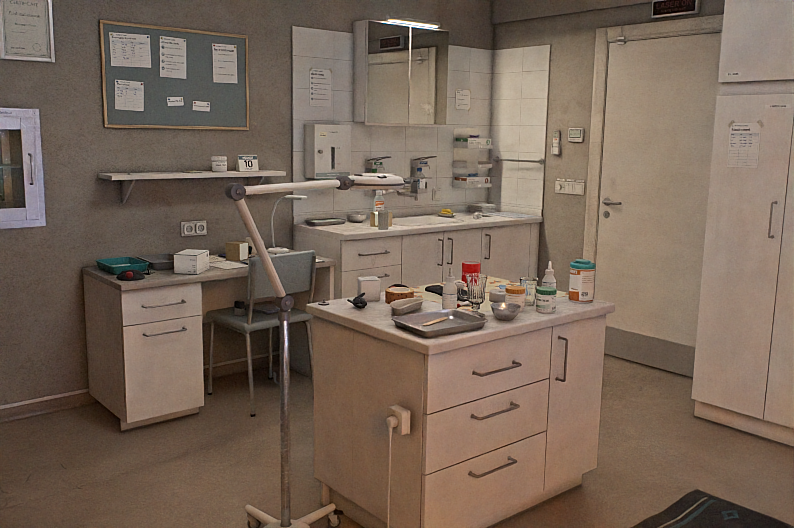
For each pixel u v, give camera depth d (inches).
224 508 114.71
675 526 111.21
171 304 141.36
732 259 144.60
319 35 180.93
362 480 107.01
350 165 186.14
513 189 218.08
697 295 177.45
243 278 174.19
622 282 192.93
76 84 147.43
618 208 191.85
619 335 195.03
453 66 210.13
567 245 205.46
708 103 171.16
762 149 138.37
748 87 140.55
